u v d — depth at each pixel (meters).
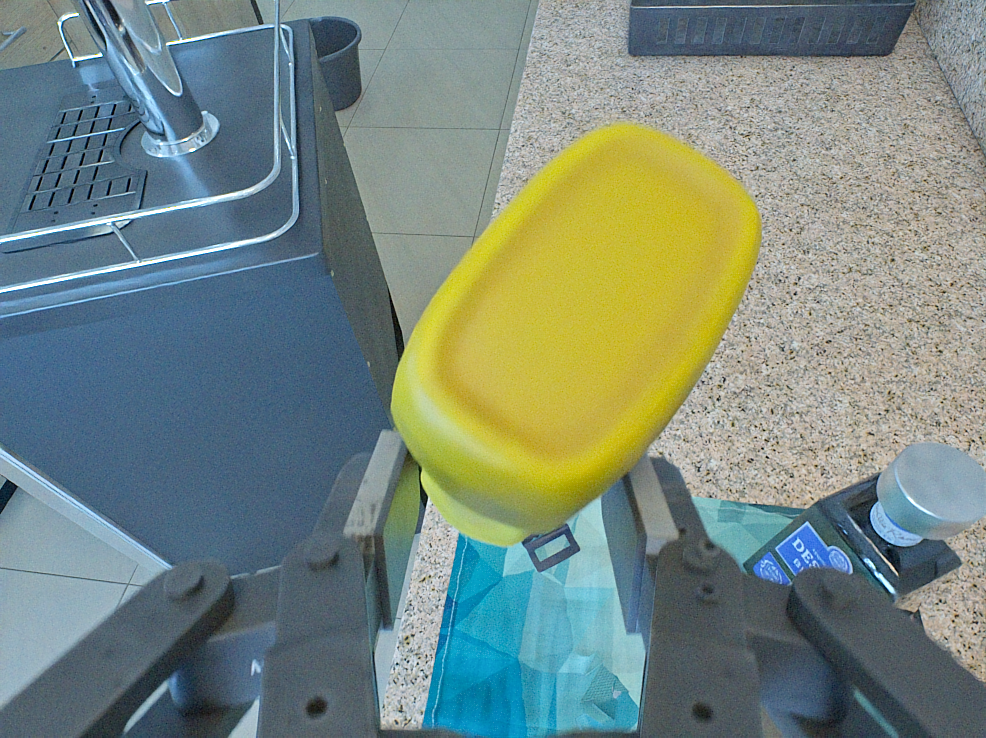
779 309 0.578
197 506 1.090
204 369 0.825
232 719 0.095
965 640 0.406
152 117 0.807
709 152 0.722
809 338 0.556
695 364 0.094
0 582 1.444
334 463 1.073
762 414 0.514
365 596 0.088
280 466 1.046
